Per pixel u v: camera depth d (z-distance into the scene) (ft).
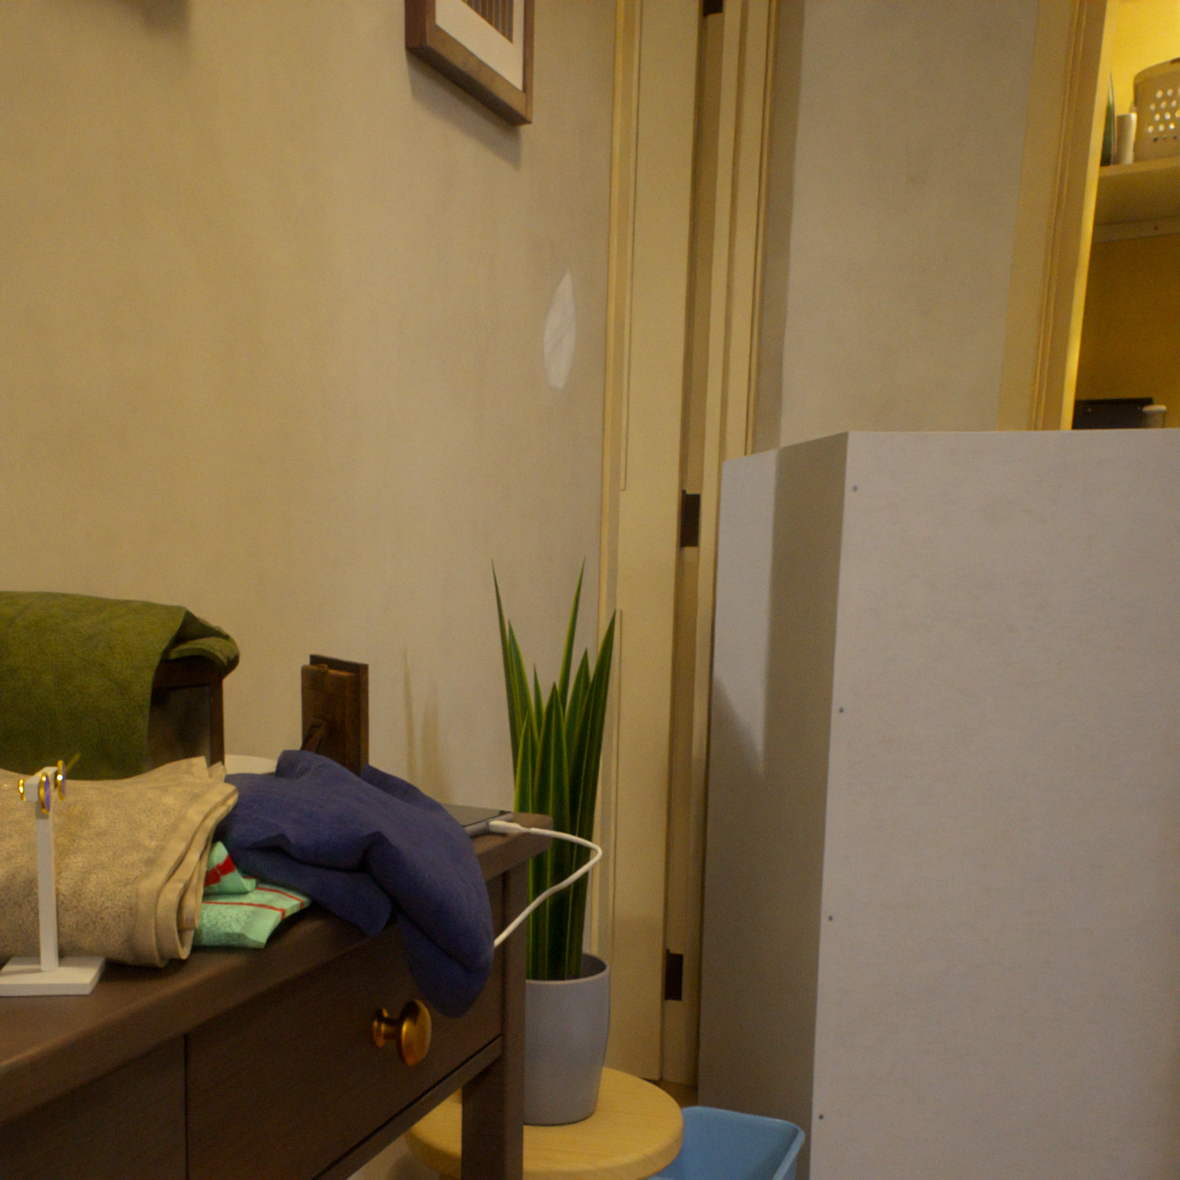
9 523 3.531
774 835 7.709
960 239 9.503
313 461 4.787
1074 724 6.881
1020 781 6.904
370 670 5.250
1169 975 7.119
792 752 7.384
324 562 4.896
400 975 3.126
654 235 9.925
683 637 10.378
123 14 3.815
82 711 3.056
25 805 2.439
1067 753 6.901
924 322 9.644
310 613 4.834
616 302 7.269
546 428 6.653
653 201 9.897
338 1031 2.886
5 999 2.183
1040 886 6.995
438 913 2.781
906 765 6.845
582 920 5.323
